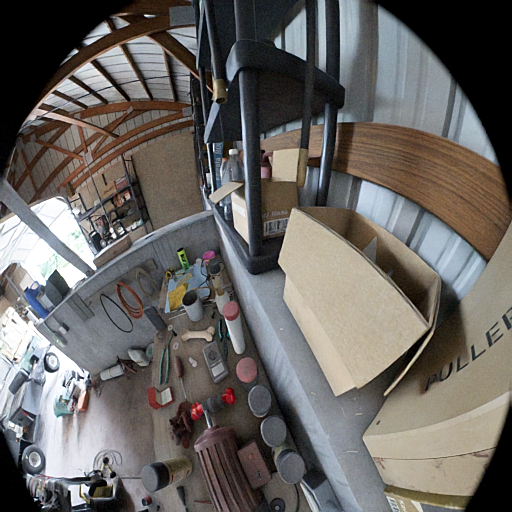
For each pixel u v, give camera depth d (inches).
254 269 15.45
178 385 18.83
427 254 5.72
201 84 13.17
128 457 26.06
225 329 25.44
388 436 3.46
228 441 10.71
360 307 4.48
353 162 9.26
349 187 12.09
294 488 9.80
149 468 6.43
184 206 117.19
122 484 18.13
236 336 18.62
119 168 61.92
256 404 10.93
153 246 32.63
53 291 15.82
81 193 47.83
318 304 6.83
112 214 79.86
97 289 27.73
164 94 44.09
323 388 8.21
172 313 28.52
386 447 3.41
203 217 34.41
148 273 35.59
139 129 54.22
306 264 7.45
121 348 45.85
